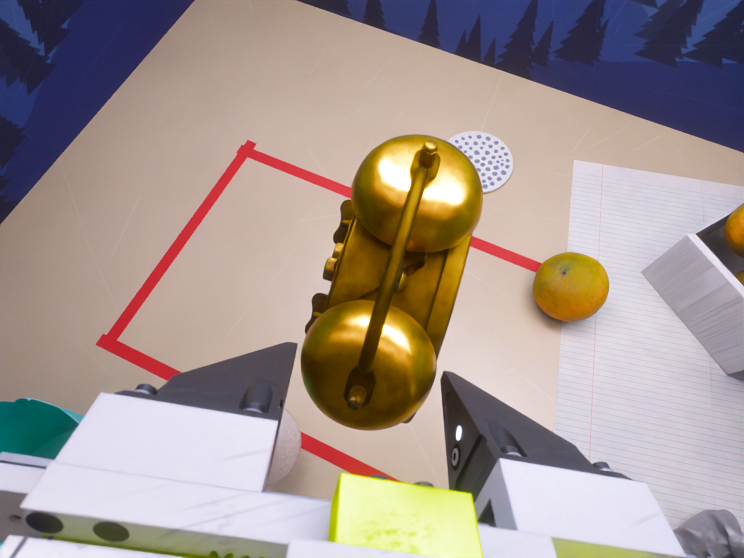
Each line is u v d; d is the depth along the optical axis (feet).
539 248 2.028
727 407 1.774
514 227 2.066
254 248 2.050
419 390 0.551
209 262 2.029
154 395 0.401
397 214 0.548
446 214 0.549
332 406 0.561
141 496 0.314
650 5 1.835
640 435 1.743
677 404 1.781
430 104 2.320
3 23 1.802
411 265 0.601
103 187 2.176
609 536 0.375
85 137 2.281
